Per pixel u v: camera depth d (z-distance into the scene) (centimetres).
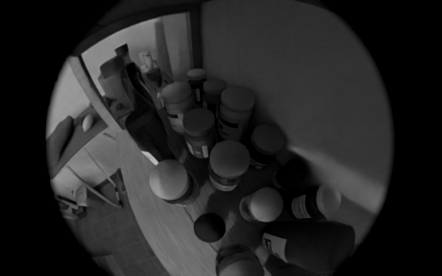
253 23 15.0
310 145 20.0
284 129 24.5
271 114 25.7
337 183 16.2
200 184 27.0
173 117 27.7
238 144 19.7
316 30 8.0
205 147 25.0
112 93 40.0
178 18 30.8
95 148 68.6
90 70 34.1
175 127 31.2
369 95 6.4
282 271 11.7
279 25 11.9
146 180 26.6
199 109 24.1
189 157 30.7
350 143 11.9
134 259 59.0
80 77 13.6
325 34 7.4
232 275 9.6
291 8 8.0
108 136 42.8
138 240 73.1
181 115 27.4
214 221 16.4
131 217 85.4
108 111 27.3
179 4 15.5
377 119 6.3
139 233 77.7
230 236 20.5
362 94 7.4
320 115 15.6
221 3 15.4
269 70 19.7
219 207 24.2
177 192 15.2
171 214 22.7
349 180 13.3
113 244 61.8
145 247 70.4
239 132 28.2
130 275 44.2
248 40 18.8
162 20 42.1
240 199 25.2
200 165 29.6
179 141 33.3
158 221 21.4
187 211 23.4
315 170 21.0
